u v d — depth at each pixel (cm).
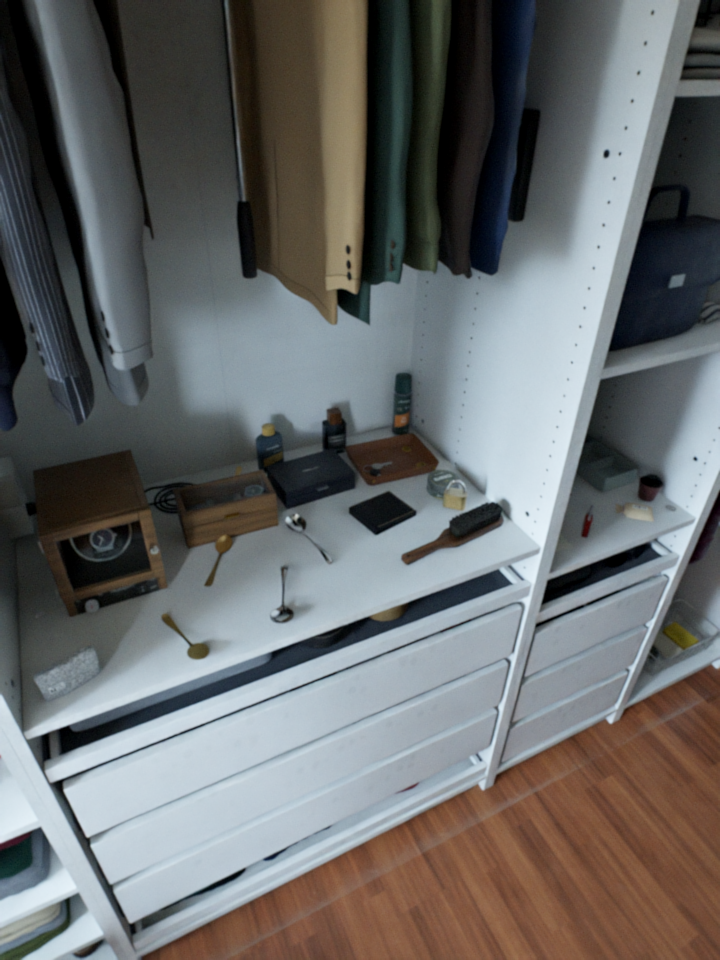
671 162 132.8
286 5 77.8
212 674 109.4
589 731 194.2
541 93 96.8
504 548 124.4
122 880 123.3
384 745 139.1
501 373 123.2
